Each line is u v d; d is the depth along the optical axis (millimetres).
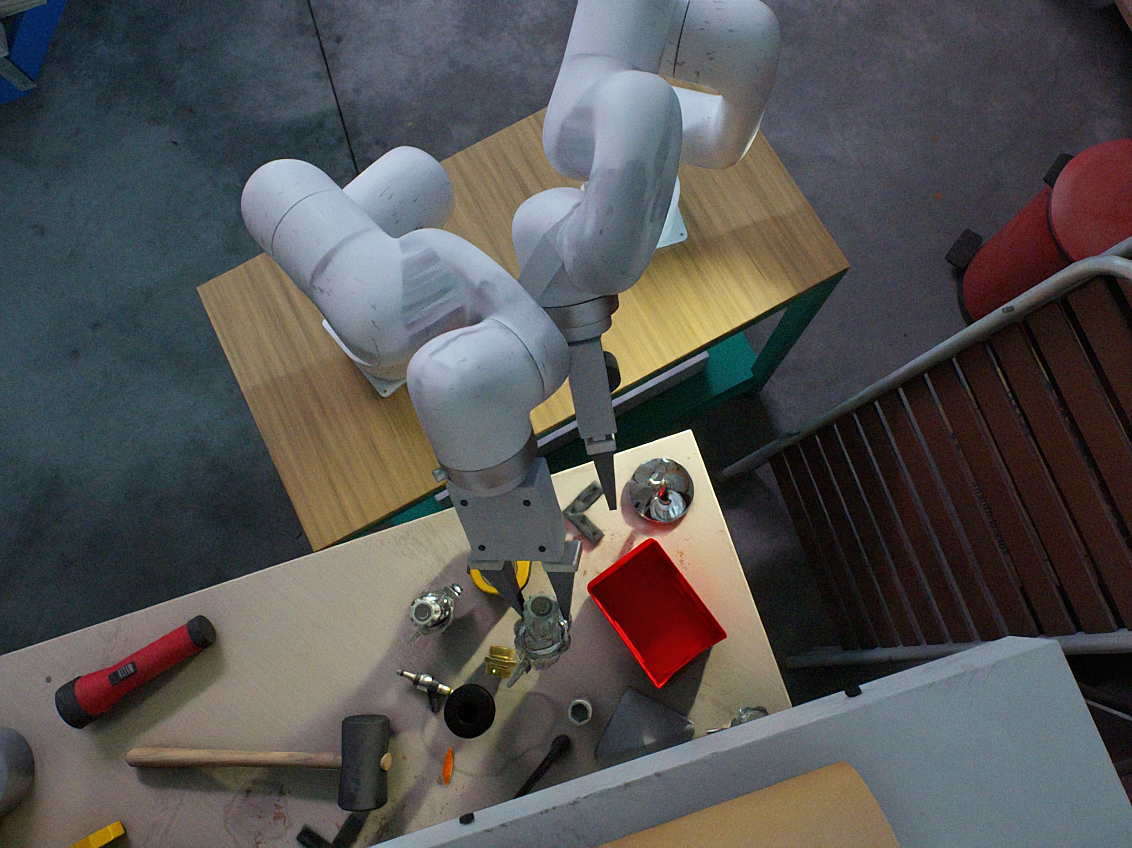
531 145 1211
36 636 1825
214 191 2039
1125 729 1124
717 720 962
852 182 1928
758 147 1185
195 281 1989
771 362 1546
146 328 1970
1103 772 537
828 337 1850
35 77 2032
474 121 2032
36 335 1986
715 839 469
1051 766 540
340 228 589
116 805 988
